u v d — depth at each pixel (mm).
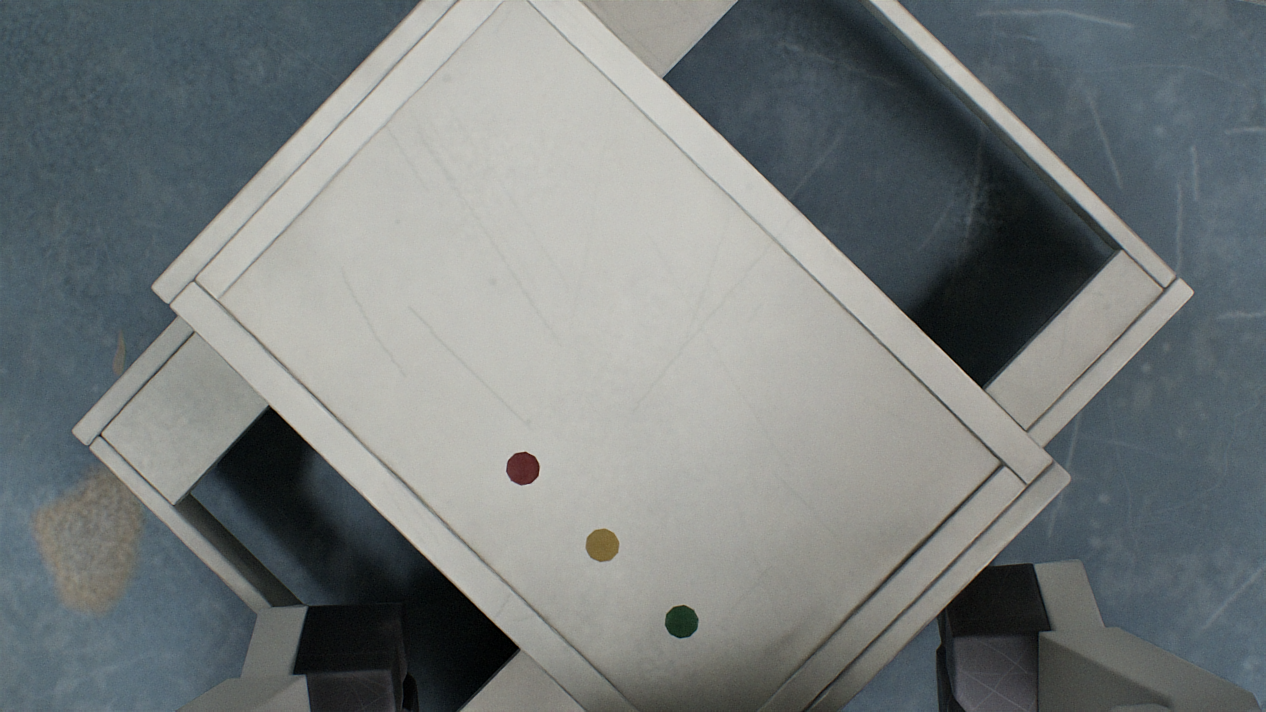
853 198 280
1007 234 279
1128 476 280
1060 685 246
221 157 283
